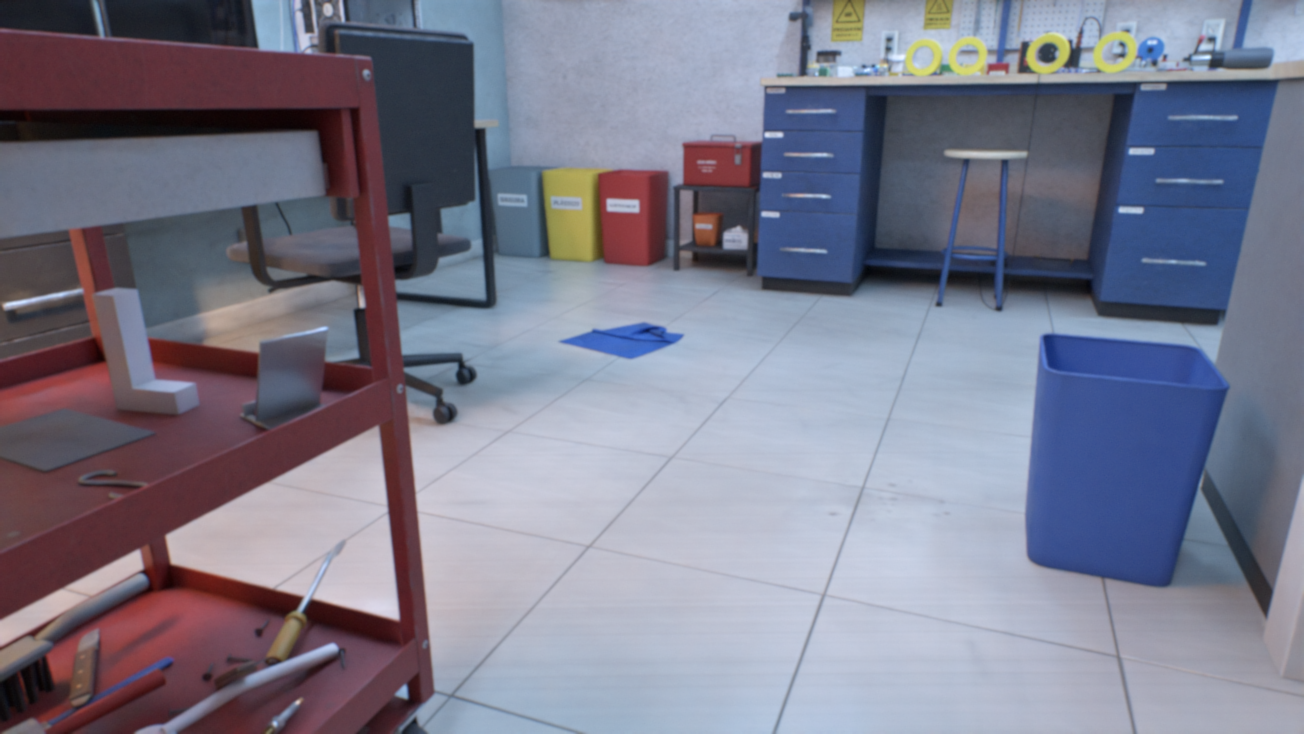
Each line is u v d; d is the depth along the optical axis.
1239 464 1.593
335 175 0.835
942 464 1.990
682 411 2.322
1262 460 1.475
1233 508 1.598
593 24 4.384
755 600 1.450
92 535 0.622
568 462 1.997
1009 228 3.946
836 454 2.044
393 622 1.050
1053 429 1.468
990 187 3.924
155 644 1.057
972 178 3.941
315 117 0.823
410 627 1.013
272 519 1.730
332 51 1.823
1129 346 1.623
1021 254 3.959
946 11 3.783
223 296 3.084
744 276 4.082
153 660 1.027
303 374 0.873
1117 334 3.080
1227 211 3.037
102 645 1.056
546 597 1.458
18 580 0.579
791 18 3.653
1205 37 3.450
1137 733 1.157
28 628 1.384
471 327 3.170
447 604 1.439
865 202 3.687
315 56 0.767
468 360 2.772
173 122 0.890
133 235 2.742
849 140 3.427
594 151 4.584
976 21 3.710
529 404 2.375
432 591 1.477
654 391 2.480
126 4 2.464
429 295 3.558
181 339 2.931
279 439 0.777
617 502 1.800
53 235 1.788
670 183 4.480
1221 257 3.084
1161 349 1.605
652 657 1.303
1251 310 1.633
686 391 2.483
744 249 4.121
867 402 2.394
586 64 4.459
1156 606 1.441
